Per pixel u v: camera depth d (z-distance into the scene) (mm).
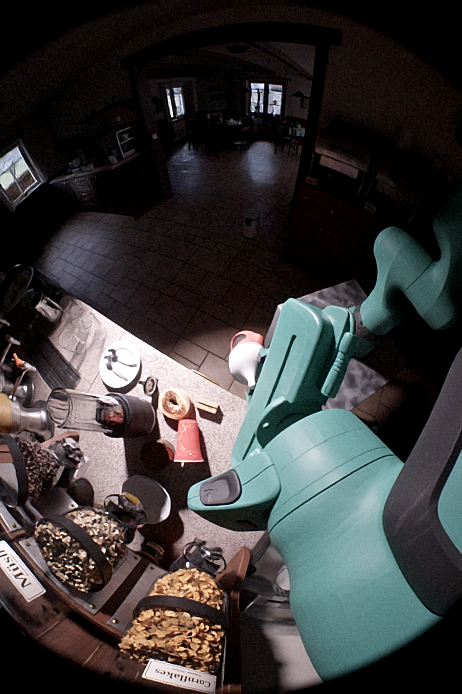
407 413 1248
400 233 253
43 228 2490
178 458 432
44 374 597
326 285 1760
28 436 497
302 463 80
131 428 396
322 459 76
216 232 2085
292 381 140
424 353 1439
